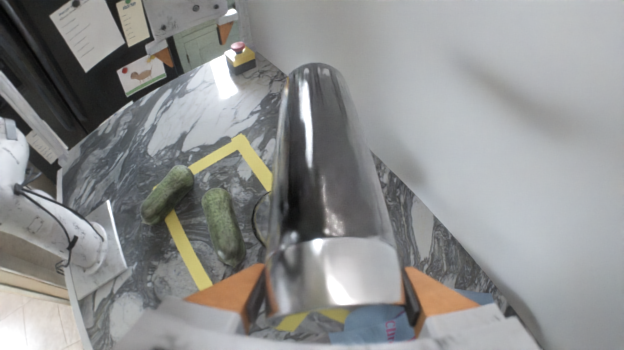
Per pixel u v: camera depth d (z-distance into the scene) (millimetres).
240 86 653
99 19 553
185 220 444
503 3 165
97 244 364
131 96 898
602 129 126
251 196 478
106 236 395
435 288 74
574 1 98
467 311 56
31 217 198
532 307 287
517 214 282
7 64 359
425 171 431
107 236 397
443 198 420
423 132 389
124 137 556
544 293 257
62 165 489
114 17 596
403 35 315
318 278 65
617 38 81
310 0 424
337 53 460
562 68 144
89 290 325
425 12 261
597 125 130
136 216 439
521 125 227
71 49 538
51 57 487
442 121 343
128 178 488
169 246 413
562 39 129
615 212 130
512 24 171
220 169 509
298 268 69
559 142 183
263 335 341
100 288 341
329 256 69
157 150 533
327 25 433
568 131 167
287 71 664
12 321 653
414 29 293
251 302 73
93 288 329
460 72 272
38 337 663
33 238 207
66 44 509
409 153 445
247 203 470
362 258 69
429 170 420
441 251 422
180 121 583
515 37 177
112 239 395
